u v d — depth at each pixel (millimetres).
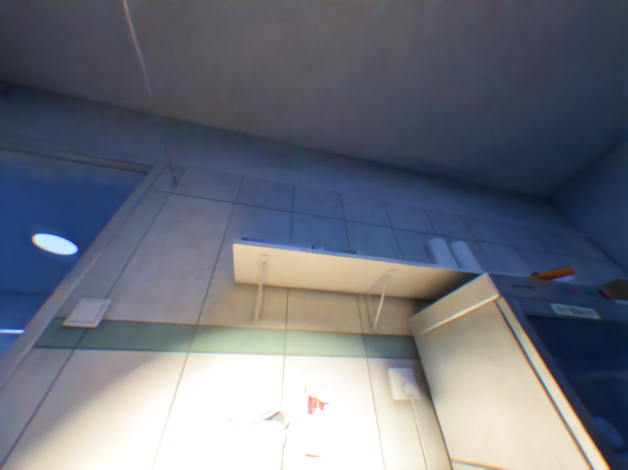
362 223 1255
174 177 1076
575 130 1605
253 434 476
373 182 1573
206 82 1334
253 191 1212
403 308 960
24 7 1082
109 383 595
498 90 1396
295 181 1365
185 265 853
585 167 1851
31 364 583
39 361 590
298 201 1247
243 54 1235
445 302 704
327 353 771
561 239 1676
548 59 1279
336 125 1545
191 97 1394
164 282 795
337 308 888
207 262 883
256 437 474
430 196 1635
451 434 622
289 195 1261
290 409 649
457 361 634
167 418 580
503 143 1672
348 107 1456
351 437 642
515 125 1569
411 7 1105
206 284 826
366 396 716
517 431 475
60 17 1110
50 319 648
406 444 661
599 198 1769
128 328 683
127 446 533
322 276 828
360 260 748
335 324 844
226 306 792
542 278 651
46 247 2738
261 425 490
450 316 678
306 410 657
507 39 1207
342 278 843
